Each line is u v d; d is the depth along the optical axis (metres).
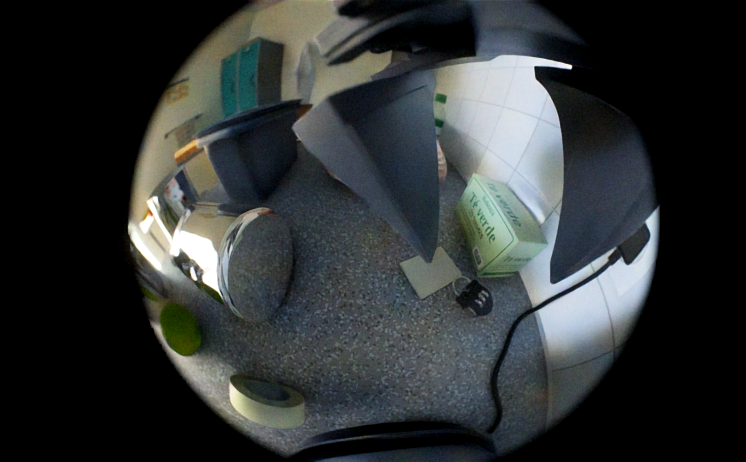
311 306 0.113
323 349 0.089
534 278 0.148
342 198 0.225
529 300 0.143
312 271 0.138
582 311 0.060
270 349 0.072
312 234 0.169
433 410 0.057
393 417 0.052
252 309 0.062
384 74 0.051
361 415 0.050
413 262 0.161
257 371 0.051
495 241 0.145
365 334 0.106
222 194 0.180
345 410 0.052
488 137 0.260
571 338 0.058
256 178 0.156
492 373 0.080
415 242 0.060
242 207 0.071
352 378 0.076
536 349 0.090
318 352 0.086
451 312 0.131
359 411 0.053
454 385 0.076
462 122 0.358
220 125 0.075
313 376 0.069
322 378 0.070
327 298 0.122
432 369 0.089
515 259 0.135
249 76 0.571
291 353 0.077
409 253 0.176
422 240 0.062
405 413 0.056
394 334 0.110
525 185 0.180
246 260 0.064
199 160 0.631
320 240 0.166
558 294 0.094
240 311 0.051
